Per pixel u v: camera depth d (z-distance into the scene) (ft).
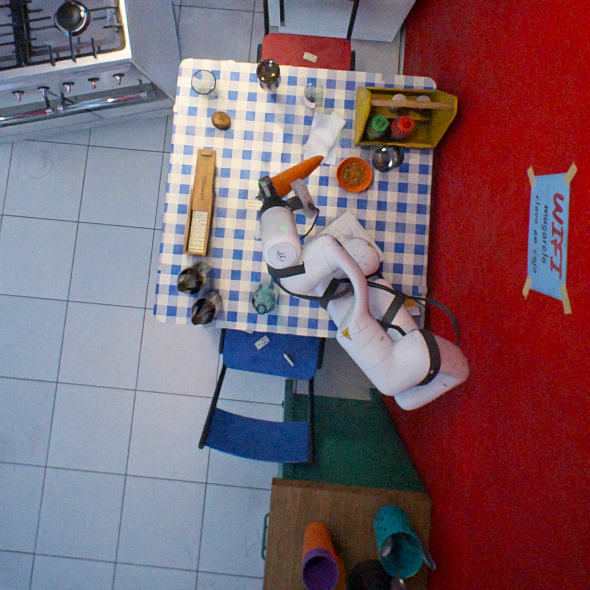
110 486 7.152
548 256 2.832
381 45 7.784
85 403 7.275
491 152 3.802
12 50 4.822
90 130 7.704
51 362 7.341
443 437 4.303
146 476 7.163
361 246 4.034
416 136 5.161
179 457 7.183
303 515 4.446
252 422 5.135
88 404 7.274
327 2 6.450
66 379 7.313
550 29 3.052
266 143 5.194
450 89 4.992
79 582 7.026
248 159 5.179
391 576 4.219
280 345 5.901
